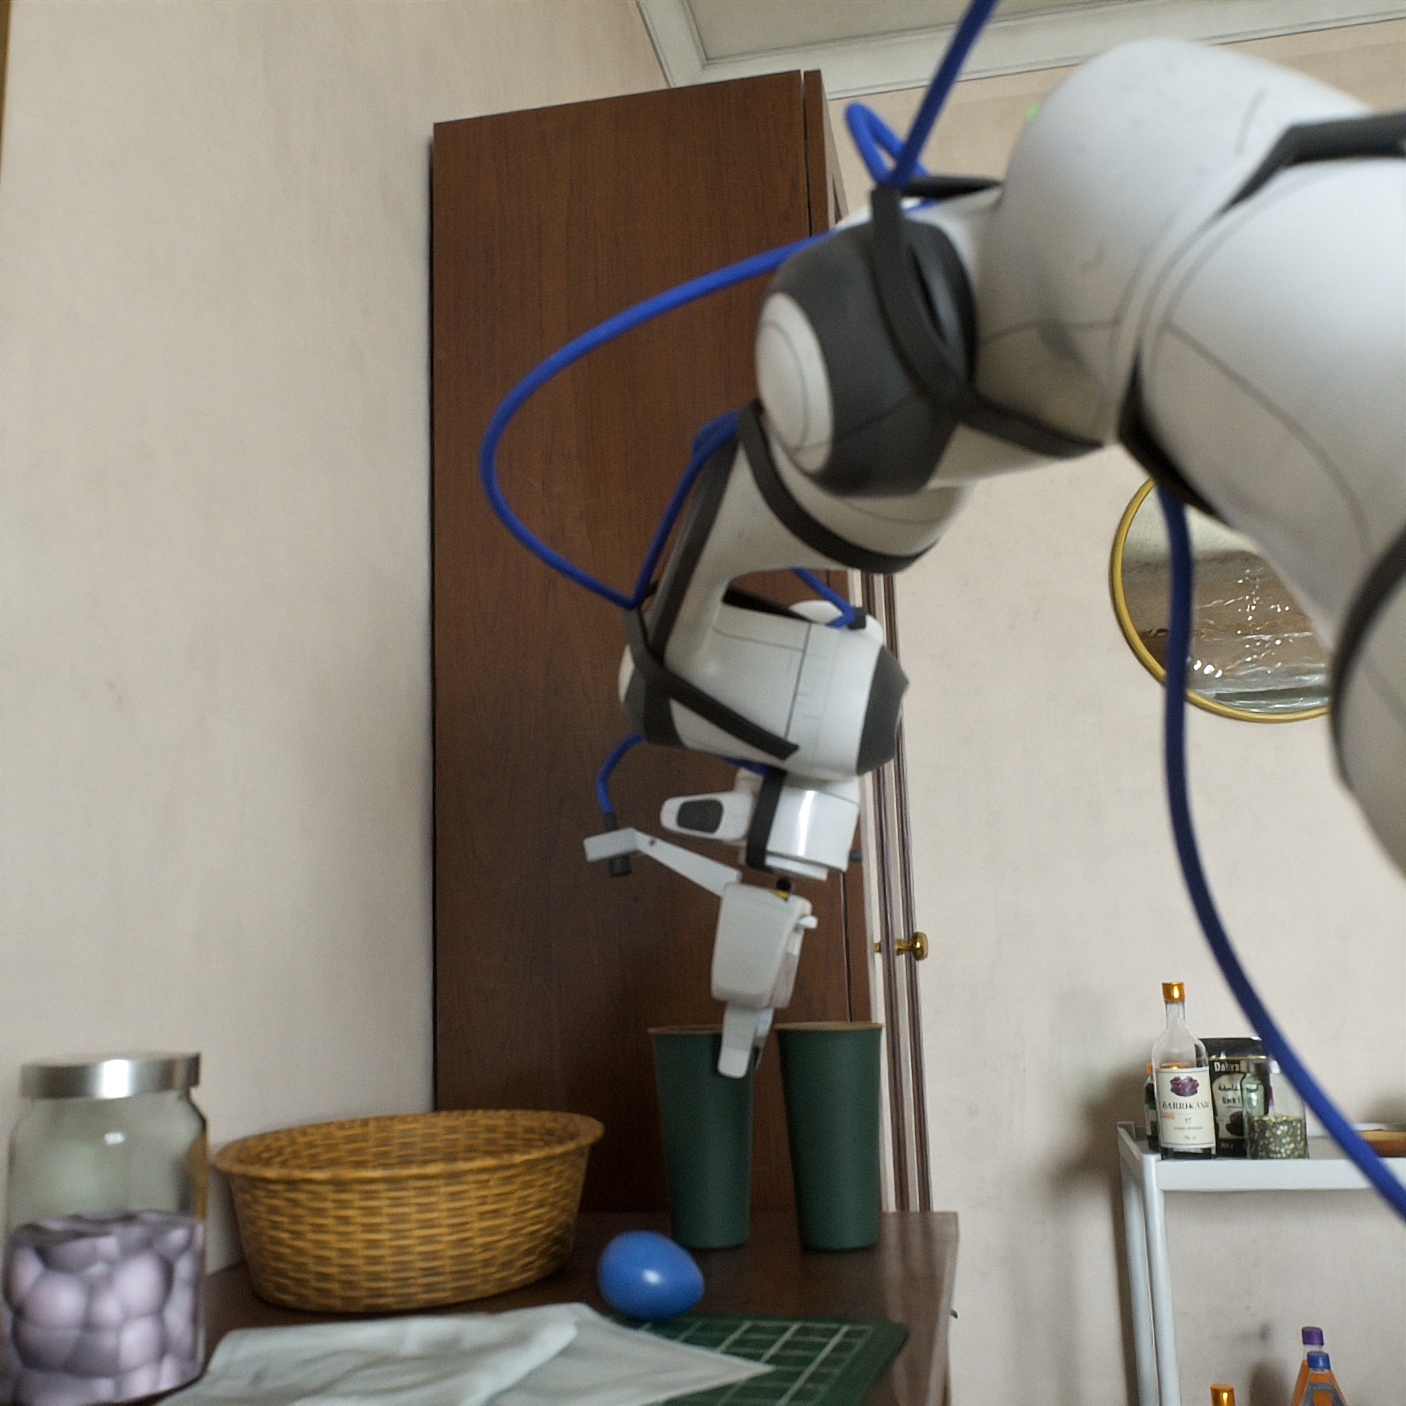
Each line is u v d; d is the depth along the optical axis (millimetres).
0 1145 771
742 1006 936
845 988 1274
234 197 1096
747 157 1418
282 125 1184
